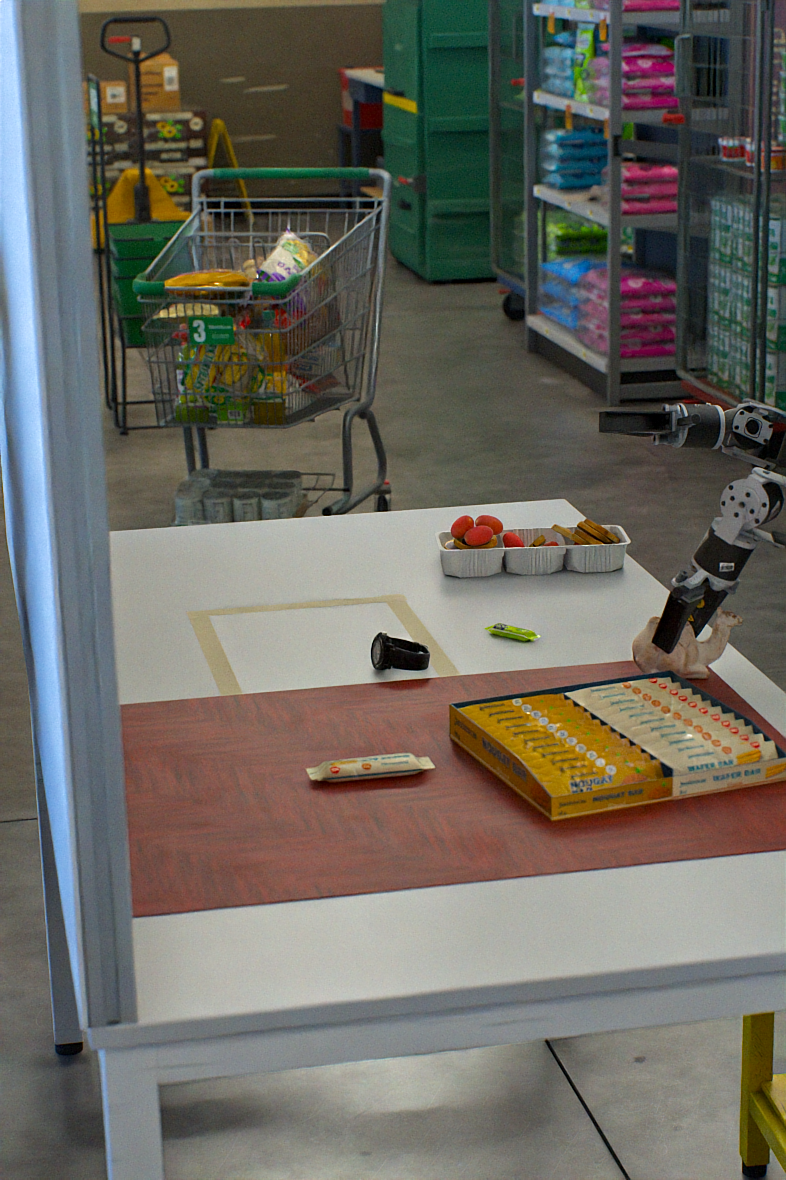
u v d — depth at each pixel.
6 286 2.301
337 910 2.039
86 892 1.795
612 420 2.841
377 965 1.930
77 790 1.770
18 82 1.614
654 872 2.105
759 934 1.972
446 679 2.646
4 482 3.146
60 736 1.775
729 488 2.533
